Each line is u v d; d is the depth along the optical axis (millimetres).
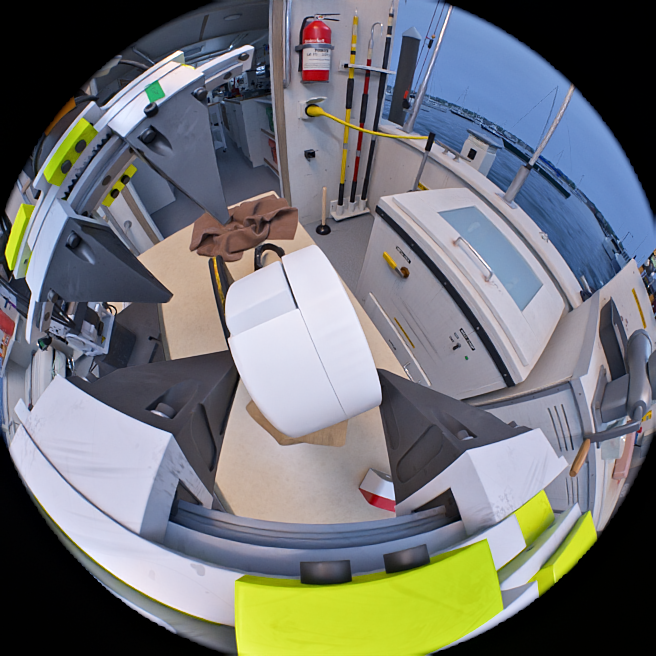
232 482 275
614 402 130
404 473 59
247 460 294
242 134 1734
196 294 415
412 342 890
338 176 1297
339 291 68
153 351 325
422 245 594
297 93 650
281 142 893
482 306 488
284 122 785
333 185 1354
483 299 491
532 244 603
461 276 524
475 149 953
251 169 2011
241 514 250
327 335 66
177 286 423
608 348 228
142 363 310
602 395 188
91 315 201
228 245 440
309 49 359
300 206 1399
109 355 255
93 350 228
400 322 916
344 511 265
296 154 1017
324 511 264
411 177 1086
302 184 1238
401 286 796
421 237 581
